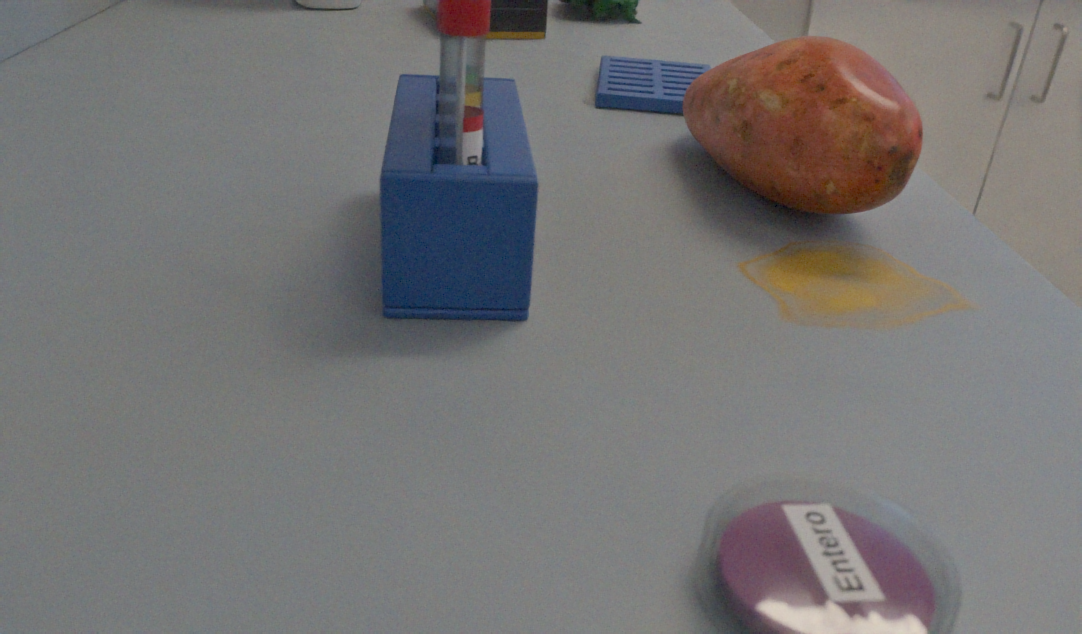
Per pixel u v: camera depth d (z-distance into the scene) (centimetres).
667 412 32.7
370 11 90.8
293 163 52.3
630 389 33.9
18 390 31.4
